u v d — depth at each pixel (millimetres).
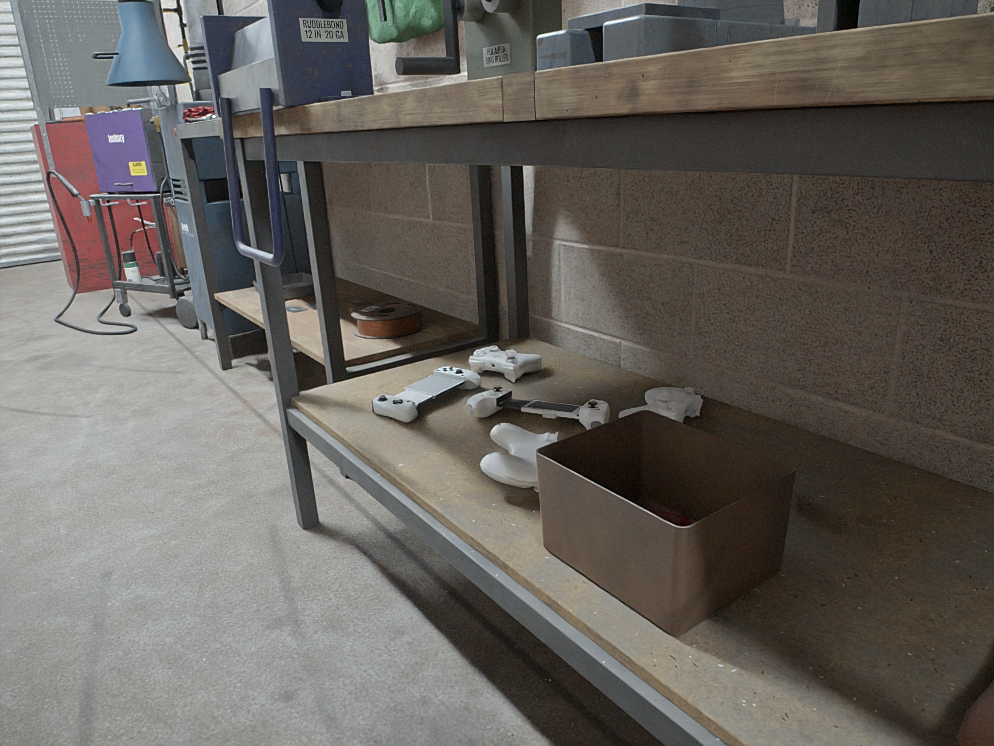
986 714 598
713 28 616
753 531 773
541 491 883
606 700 1082
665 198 1402
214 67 1240
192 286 3058
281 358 1462
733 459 872
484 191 1846
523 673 1145
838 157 413
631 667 728
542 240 1752
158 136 3238
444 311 2235
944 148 366
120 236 4383
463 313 2143
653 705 688
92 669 1196
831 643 726
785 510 803
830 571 841
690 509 950
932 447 1084
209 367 2770
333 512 1664
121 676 1177
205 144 2585
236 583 1415
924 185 1005
